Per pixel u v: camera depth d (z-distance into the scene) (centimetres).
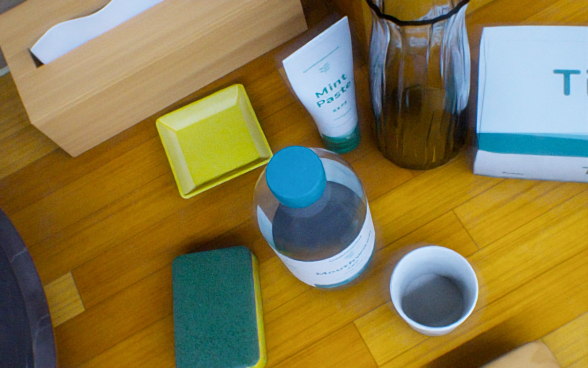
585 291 50.1
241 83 61.8
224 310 50.9
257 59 62.5
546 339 49.3
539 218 52.7
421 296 51.5
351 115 52.4
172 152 58.6
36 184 61.6
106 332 55.2
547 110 50.3
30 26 58.9
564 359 48.6
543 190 53.4
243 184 58.1
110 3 54.8
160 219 58.2
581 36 52.1
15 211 60.9
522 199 53.4
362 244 46.1
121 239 58.1
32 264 43.0
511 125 50.3
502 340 49.8
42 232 59.7
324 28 62.5
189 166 59.0
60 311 56.6
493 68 52.3
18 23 59.3
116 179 60.4
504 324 50.2
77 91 55.5
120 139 61.8
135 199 59.3
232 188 58.1
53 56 57.2
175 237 57.3
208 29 56.0
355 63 60.6
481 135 50.4
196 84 61.5
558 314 49.8
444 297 51.2
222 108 60.4
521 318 50.1
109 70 55.8
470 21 60.2
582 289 50.2
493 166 52.2
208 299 51.4
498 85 51.7
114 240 58.2
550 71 51.4
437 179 55.2
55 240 59.2
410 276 50.8
